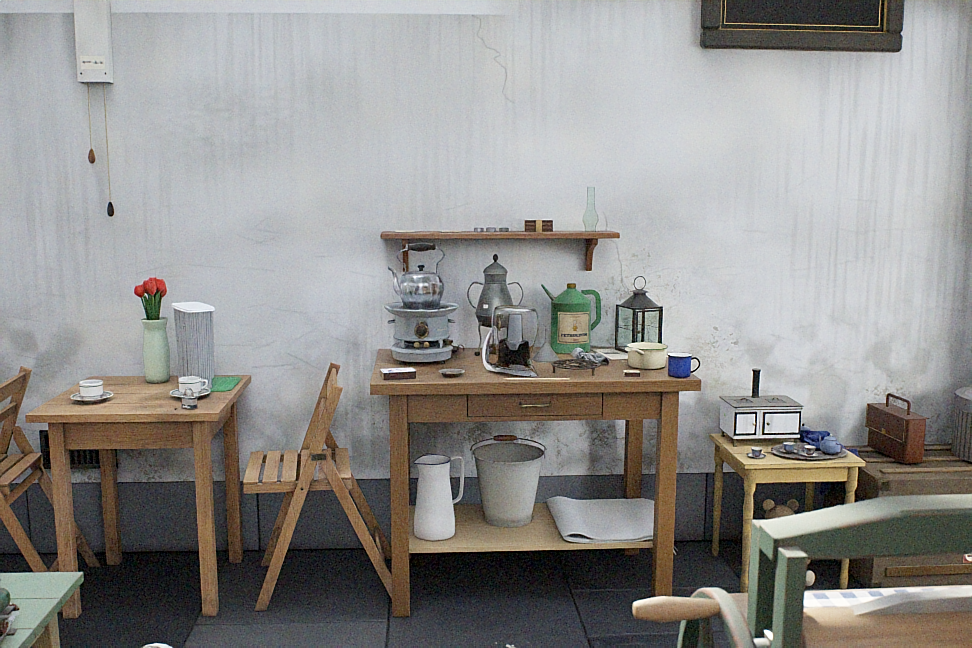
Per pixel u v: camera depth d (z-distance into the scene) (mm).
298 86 3571
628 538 3350
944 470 3435
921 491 3370
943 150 3757
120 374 3702
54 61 3503
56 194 3579
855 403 3902
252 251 3658
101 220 3605
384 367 3345
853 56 3677
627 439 3741
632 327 3542
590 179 3692
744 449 3534
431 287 3343
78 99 3530
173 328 3686
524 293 3747
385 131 3617
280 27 3533
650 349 3286
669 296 3784
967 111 3738
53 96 3522
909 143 3745
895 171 3759
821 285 3815
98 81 3477
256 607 3298
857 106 3709
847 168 3746
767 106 3688
